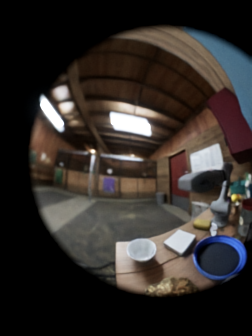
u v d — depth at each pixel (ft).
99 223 2.529
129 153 16.381
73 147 8.357
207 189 0.559
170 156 9.741
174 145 9.168
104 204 5.946
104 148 10.546
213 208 0.885
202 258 0.206
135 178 11.551
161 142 12.476
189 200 5.681
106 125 6.460
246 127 0.581
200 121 5.459
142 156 20.240
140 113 6.328
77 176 6.059
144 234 2.822
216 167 4.015
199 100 4.620
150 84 3.399
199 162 5.421
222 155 3.704
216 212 0.874
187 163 6.667
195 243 0.467
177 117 7.052
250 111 0.211
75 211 2.091
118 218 4.069
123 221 3.839
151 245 0.412
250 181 0.853
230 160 3.171
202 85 3.108
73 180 5.410
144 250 0.375
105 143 10.749
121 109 5.312
